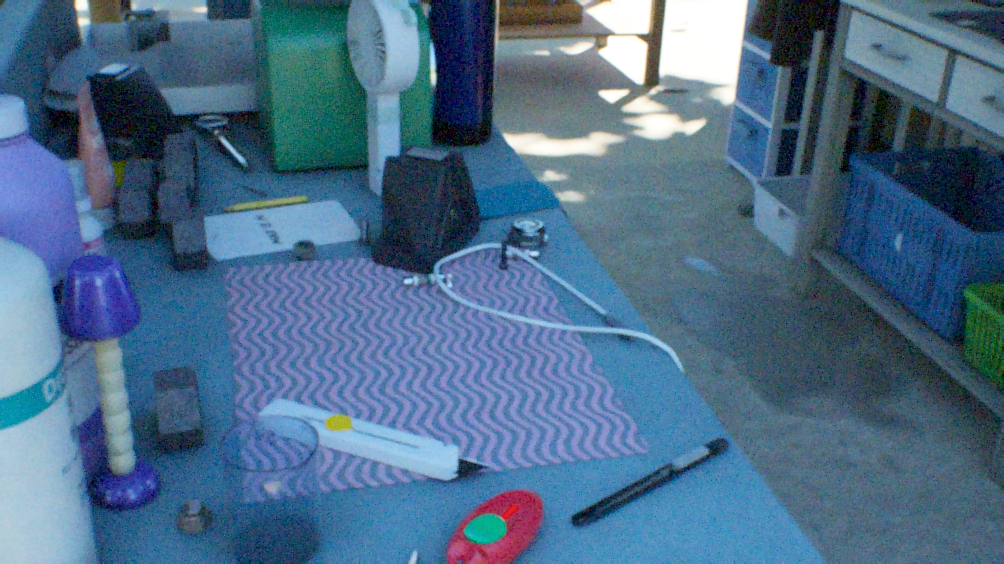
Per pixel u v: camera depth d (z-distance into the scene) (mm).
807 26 2840
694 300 2821
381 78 1094
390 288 976
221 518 684
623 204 3397
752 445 2240
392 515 692
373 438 744
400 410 798
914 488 2127
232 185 1188
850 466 2185
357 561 653
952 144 3178
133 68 1248
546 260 1042
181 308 931
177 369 748
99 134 1037
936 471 2180
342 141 1224
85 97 1021
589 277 1012
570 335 909
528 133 3989
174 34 1645
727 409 2359
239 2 1750
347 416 761
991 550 1967
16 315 518
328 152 1224
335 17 1195
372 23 1087
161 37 1529
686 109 4320
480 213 1126
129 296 636
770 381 2470
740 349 2598
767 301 2830
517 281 997
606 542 676
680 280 2924
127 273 987
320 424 757
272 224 1090
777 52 2875
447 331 908
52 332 549
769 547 677
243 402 802
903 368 2543
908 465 2195
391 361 860
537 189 1200
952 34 2133
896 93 2360
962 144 3125
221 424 777
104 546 657
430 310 940
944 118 2208
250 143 1311
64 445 569
